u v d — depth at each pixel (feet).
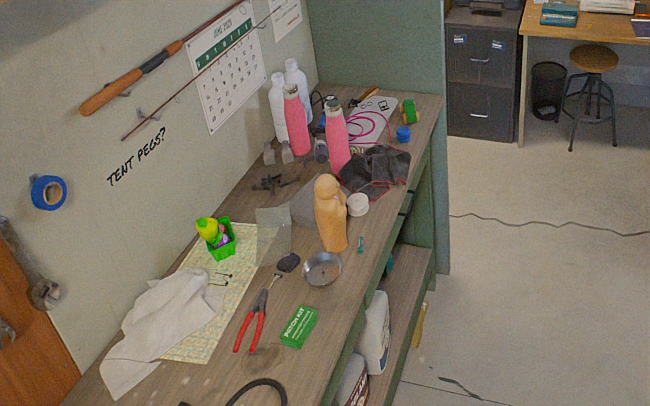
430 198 7.578
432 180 7.844
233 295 4.511
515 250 9.150
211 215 5.346
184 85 4.791
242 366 4.007
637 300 8.289
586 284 8.550
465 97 11.277
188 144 4.915
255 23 5.778
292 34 6.603
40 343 3.632
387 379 6.377
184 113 4.825
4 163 3.283
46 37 3.475
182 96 4.779
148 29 4.318
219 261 4.814
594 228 9.573
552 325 7.960
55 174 3.627
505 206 10.024
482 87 11.079
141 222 4.434
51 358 3.725
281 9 6.288
